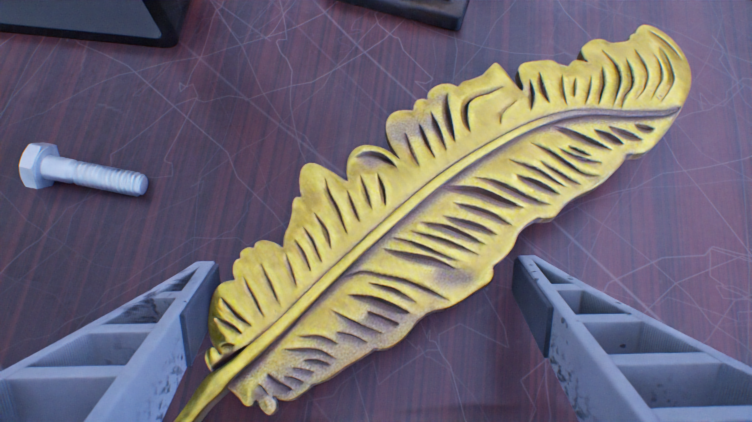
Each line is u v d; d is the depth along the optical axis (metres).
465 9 0.162
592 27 0.164
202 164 0.150
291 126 0.153
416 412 0.126
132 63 0.162
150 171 0.149
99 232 0.143
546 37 0.163
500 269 0.138
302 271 0.118
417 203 0.123
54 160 0.141
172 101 0.157
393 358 0.130
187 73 0.160
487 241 0.120
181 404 0.127
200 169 0.149
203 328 0.113
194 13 0.168
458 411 0.126
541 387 0.128
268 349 0.112
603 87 0.133
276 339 0.112
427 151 0.128
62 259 0.140
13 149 0.152
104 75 0.160
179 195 0.146
